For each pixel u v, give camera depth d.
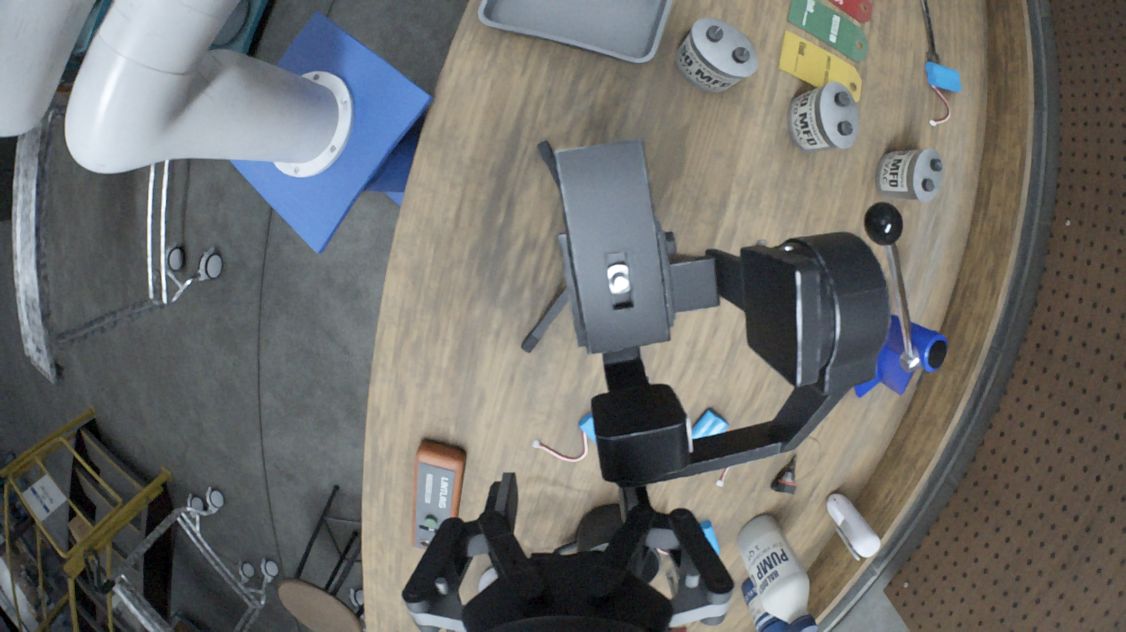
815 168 0.444
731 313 0.488
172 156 0.192
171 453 1.590
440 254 0.465
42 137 0.323
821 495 0.568
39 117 0.065
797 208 0.457
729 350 0.500
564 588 0.149
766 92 0.421
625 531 0.174
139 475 1.660
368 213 1.314
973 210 0.452
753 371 0.508
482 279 0.473
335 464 1.567
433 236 0.460
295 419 1.512
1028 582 0.204
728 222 0.461
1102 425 0.179
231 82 0.209
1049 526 0.212
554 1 0.389
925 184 0.360
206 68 0.192
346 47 0.369
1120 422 0.151
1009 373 0.369
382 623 0.643
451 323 0.486
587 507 0.555
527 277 0.474
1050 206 0.312
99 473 1.547
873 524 0.514
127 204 1.226
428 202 0.450
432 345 0.492
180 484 1.649
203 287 1.356
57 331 1.380
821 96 0.348
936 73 0.385
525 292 0.478
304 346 1.430
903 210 0.455
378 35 1.150
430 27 1.154
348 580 1.772
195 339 1.415
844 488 0.567
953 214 0.455
